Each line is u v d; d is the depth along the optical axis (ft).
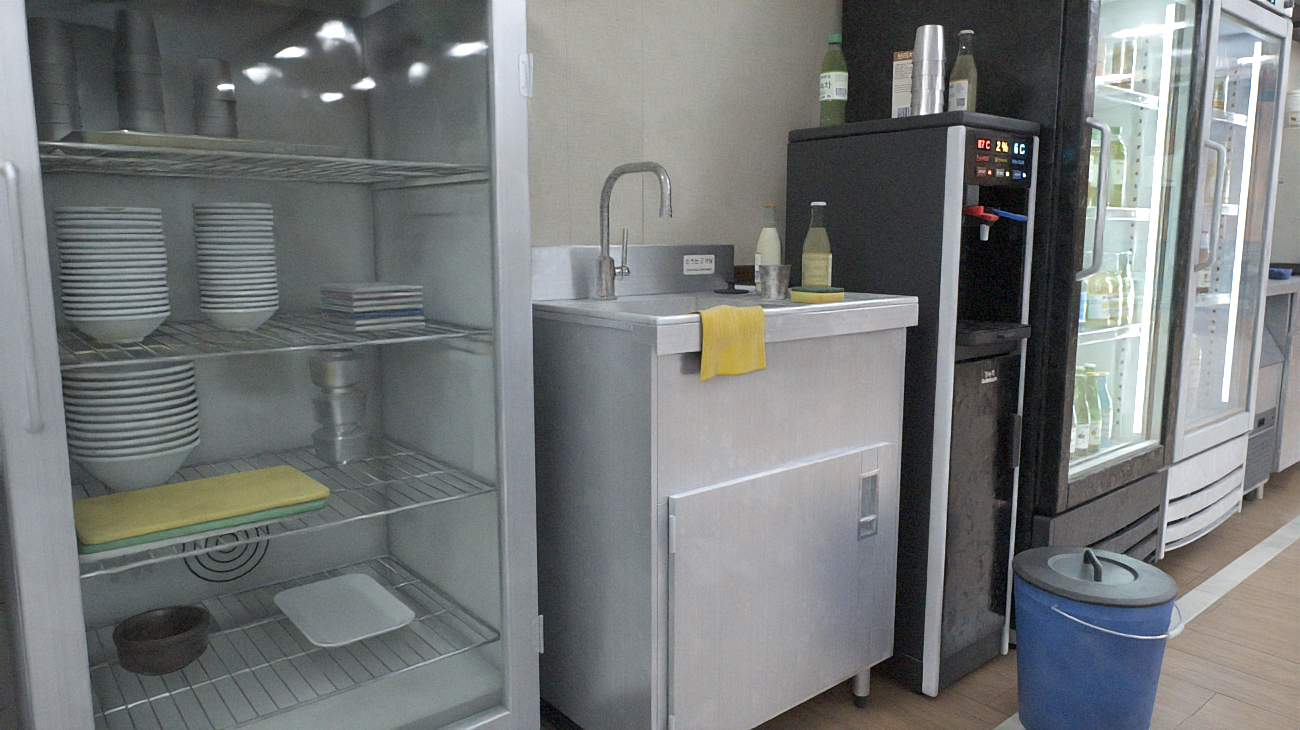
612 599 4.851
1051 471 6.498
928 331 5.922
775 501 5.038
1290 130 11.828
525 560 4.920
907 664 6.305
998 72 6.531
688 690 4.741
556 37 5.891
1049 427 6.480
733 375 4.616
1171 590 5.451
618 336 4.590
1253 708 6.173
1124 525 7.460
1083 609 5.368
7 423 3.320
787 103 7.412
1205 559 8.987
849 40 7.545
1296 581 8.421
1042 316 6.436
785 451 5.137
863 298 6.014
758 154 7.254
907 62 6.465
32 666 3.457
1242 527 9.969
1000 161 5.963
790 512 5.136
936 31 5.949
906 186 5.955
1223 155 7.498
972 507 6.217
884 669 6.471
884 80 7.307
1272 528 9.933
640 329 4.407
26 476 3.377
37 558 3.429
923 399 6.000
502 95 4.515
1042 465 6.549
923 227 5.881
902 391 5.847
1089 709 5.477
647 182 6.529
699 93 6.765
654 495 4.505
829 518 5.385
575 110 6.052
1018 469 6.592
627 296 6.333
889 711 6.126
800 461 5.236
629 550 4.684
